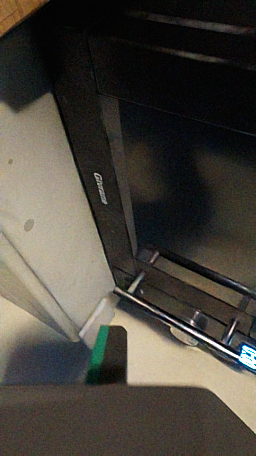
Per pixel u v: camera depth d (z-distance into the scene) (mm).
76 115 320
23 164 335
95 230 491
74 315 533
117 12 264
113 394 59
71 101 310
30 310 614
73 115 322
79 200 432
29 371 712
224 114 234
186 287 447
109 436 50
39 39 279
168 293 491
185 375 668
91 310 576
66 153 380
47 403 57
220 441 50
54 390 60
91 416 54
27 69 302
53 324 586
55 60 285
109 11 267
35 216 376
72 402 57
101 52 254
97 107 297
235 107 226
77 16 264
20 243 373
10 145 315
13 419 54
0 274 486
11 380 707
